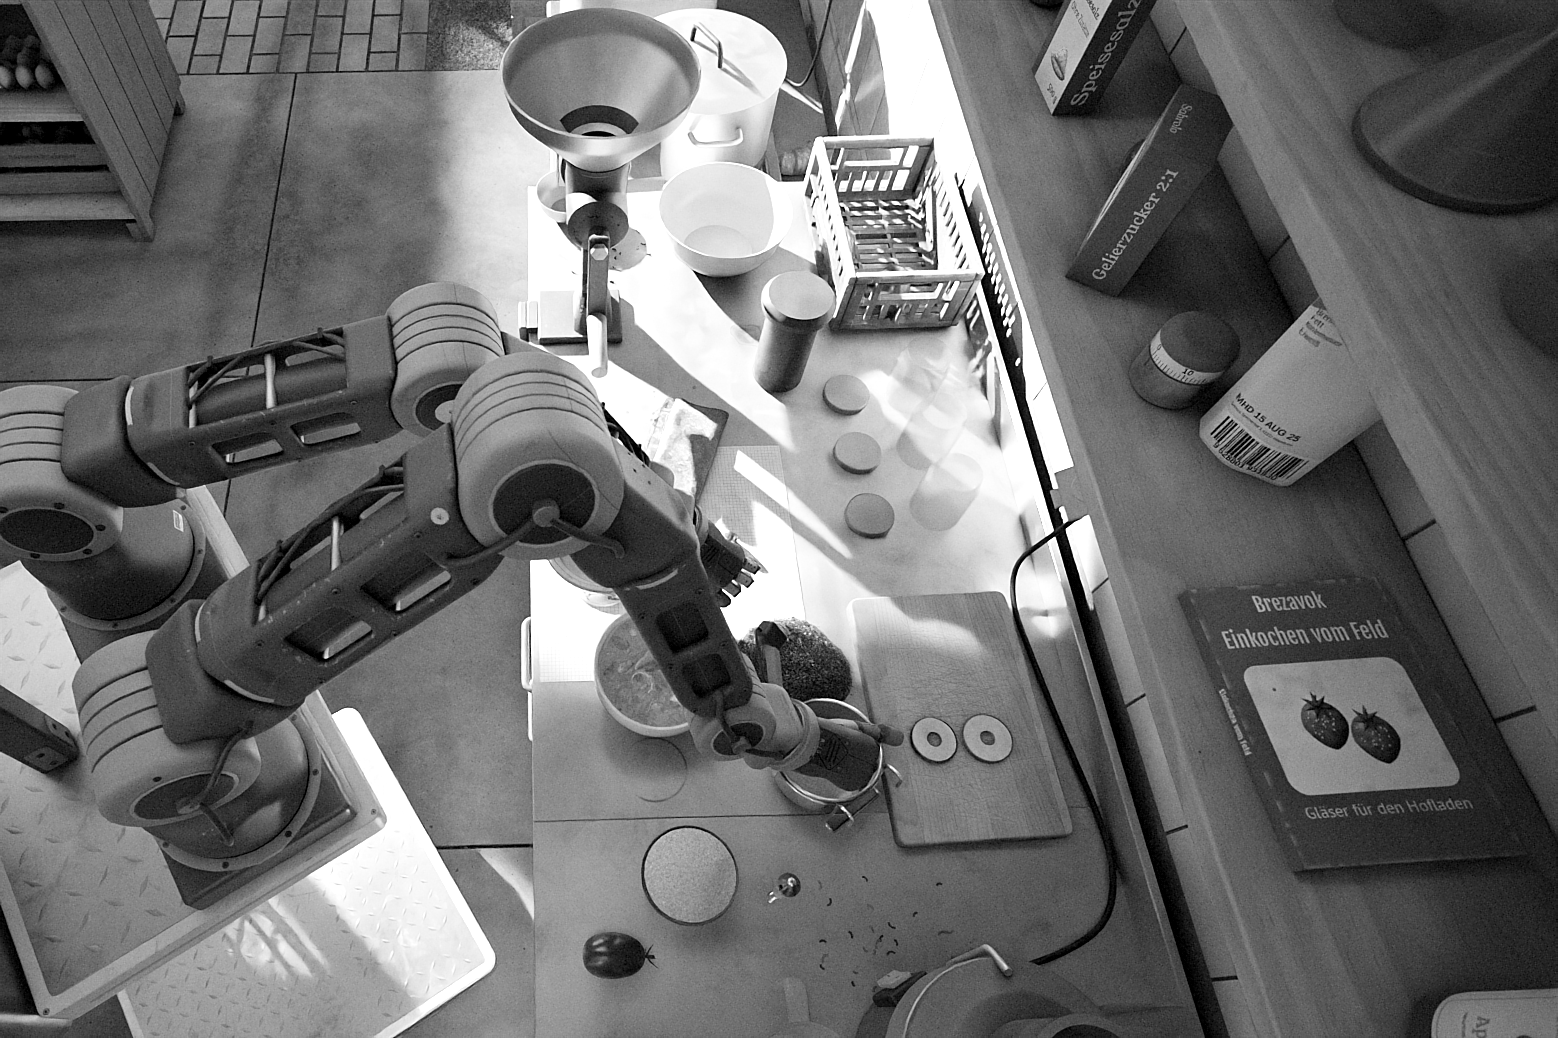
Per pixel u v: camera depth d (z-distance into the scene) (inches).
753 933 41.34
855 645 47.06
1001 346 55.44
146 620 35.49
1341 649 27.23
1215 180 36.52
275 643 23.53
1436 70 21.65
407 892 68.60
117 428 28.87
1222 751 26.37
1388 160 21.75
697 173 58.47
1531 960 23.98
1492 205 21.17
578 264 59.10
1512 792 25.87
